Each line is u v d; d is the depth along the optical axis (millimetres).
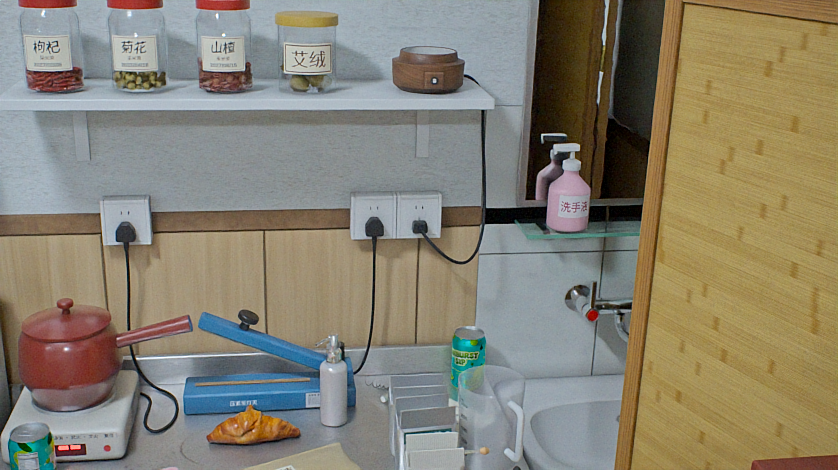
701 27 1300
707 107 1310
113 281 1830
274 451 1678
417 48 1714
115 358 1675
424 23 1761
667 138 1381
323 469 1570
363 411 1818
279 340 1807
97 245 1802
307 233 1856
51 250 1792
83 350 1615
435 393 1633
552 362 2028
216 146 1778
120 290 1837
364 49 1761
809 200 1183
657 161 1399
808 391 1224
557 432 1945
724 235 1314
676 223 1393
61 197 1767
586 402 1948
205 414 1791
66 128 1727
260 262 1861
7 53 1671
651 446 1509
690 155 1350
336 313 1920
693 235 1366
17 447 1476
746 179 1266
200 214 1810
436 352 1962
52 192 1761
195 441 1702
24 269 1796
